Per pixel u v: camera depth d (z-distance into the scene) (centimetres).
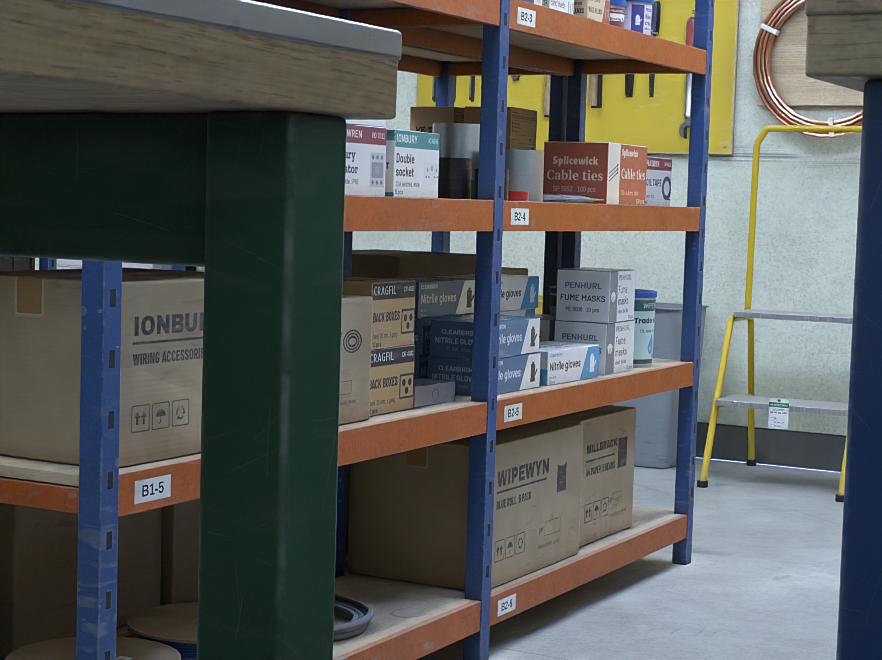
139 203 68.1
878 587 65.9
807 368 556.1
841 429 551.8
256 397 64.1
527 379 327.9
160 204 67.6
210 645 65.7
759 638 334.5
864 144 65.3
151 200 67.8
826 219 550.6
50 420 222.0
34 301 222.3
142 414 222.4
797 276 556.2
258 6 58.4
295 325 63.7
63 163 69.9
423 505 317.8
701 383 573.8
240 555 64.8
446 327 315.3
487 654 310.5
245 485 64.5
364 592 311.4
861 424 65.9
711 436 519.2
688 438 399.3
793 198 555.5
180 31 54.9
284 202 63.0
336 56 63.2
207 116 66.3
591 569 351.4
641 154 374.0
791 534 443.7
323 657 66.9
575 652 319.8
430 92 615.3
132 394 220.5
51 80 49.9
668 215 377.4
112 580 214.6
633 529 380.4
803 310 555.8
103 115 68.8
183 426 230.2
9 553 257.8
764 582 385.2
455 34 355.1
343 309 265.9
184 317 228.9
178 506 292.1
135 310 219.9
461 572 314.7
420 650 288.2
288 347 63.4
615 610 354.1
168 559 292.4
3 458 224.9
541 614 348.7
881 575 65.8
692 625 343.3
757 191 561.1
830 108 548.2
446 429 291.4
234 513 64.8
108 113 68.8
